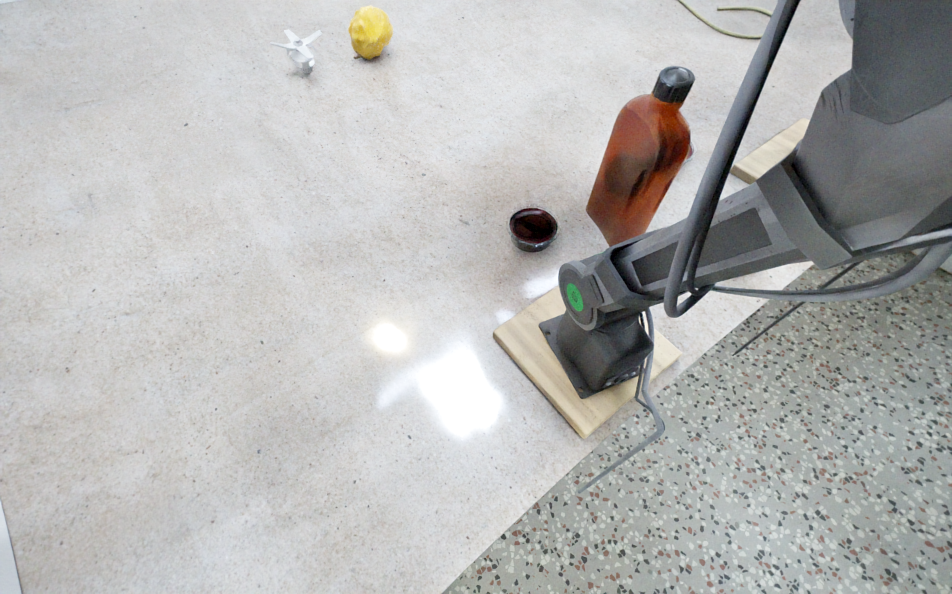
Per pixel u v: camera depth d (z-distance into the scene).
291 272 0.570
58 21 0.814
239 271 0.570
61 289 0.554
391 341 0.522
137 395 0.489
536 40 0.836
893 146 0.154
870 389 1.355
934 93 0.139
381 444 0.463
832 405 1.328
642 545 1.137
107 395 0.490
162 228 0.603
